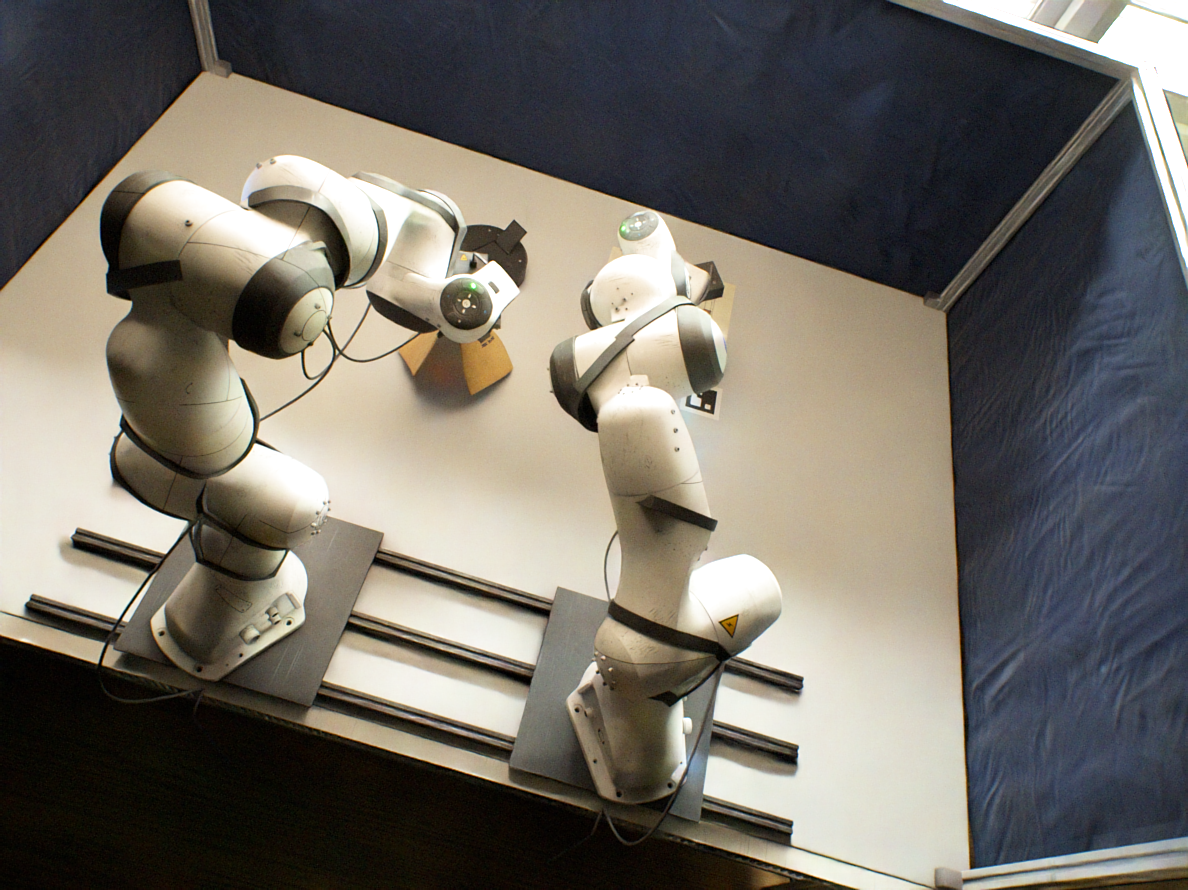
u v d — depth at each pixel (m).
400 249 1.072
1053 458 1.376
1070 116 1.547
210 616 1.120
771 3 1.510
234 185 1.713
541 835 1.841
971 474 1.620
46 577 1.213
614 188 1.925
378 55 1.783
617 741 1.148
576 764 1.196
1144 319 1.259
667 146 1.798
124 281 0.708
